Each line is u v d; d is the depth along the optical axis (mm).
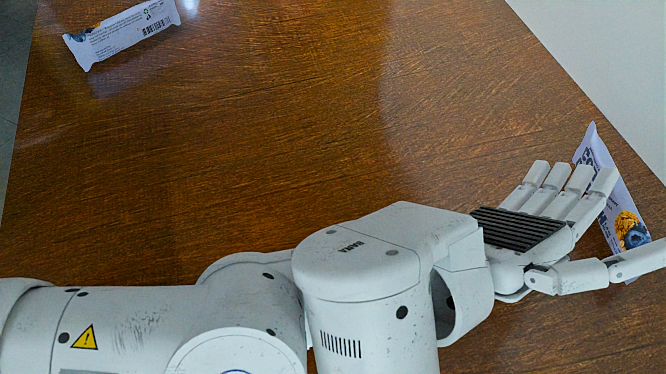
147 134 591
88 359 250
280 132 586
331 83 635
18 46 1862
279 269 324
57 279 478
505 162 547
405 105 606
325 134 582
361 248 270
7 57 1823
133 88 642
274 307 276
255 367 254
